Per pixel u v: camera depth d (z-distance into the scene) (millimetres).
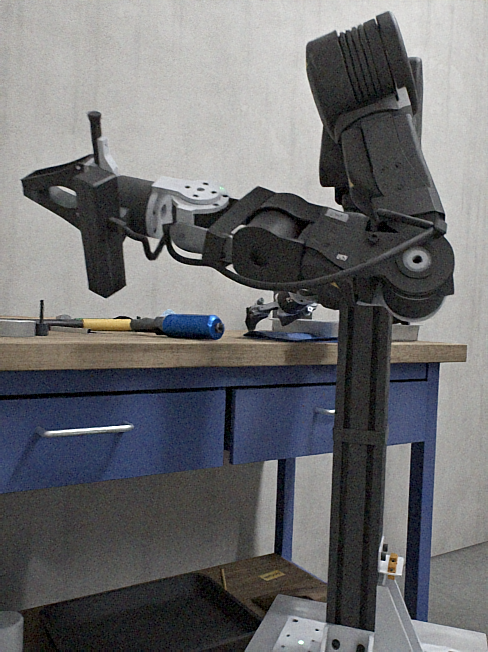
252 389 1065
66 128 1523
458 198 2354
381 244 504
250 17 1804
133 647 1255
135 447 948
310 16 1926
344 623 740
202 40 1720
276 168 1879
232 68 1778
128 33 1601
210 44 1735
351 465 735
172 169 1687
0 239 1449
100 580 1623
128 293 1631
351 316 742
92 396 908
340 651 736
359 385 731
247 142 1817
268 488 1914
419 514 1340
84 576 1598
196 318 1056
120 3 1585
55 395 1353
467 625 1836
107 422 921
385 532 2211
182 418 991
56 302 1528
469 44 2351
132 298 1638
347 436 734
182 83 1692
